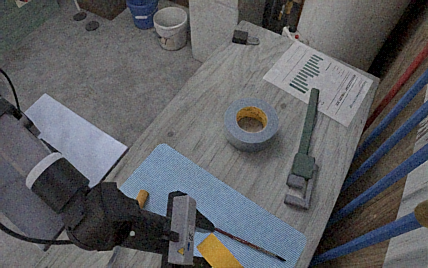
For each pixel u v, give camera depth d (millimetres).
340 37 1275
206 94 813
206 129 753
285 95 815
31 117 787
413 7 1433
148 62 2073
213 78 844
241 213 635
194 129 753
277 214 638
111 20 2329
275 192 666
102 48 2153
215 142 733
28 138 340
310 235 613
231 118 714
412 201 465
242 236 609
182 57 2101
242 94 815
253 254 589
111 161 719
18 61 2088
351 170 1112
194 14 1731
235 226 620
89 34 2241
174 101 799
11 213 641
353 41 1267
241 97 809
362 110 792
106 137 756
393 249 444
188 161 700
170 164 696
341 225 864
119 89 1940
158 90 1937
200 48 1948
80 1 2353
